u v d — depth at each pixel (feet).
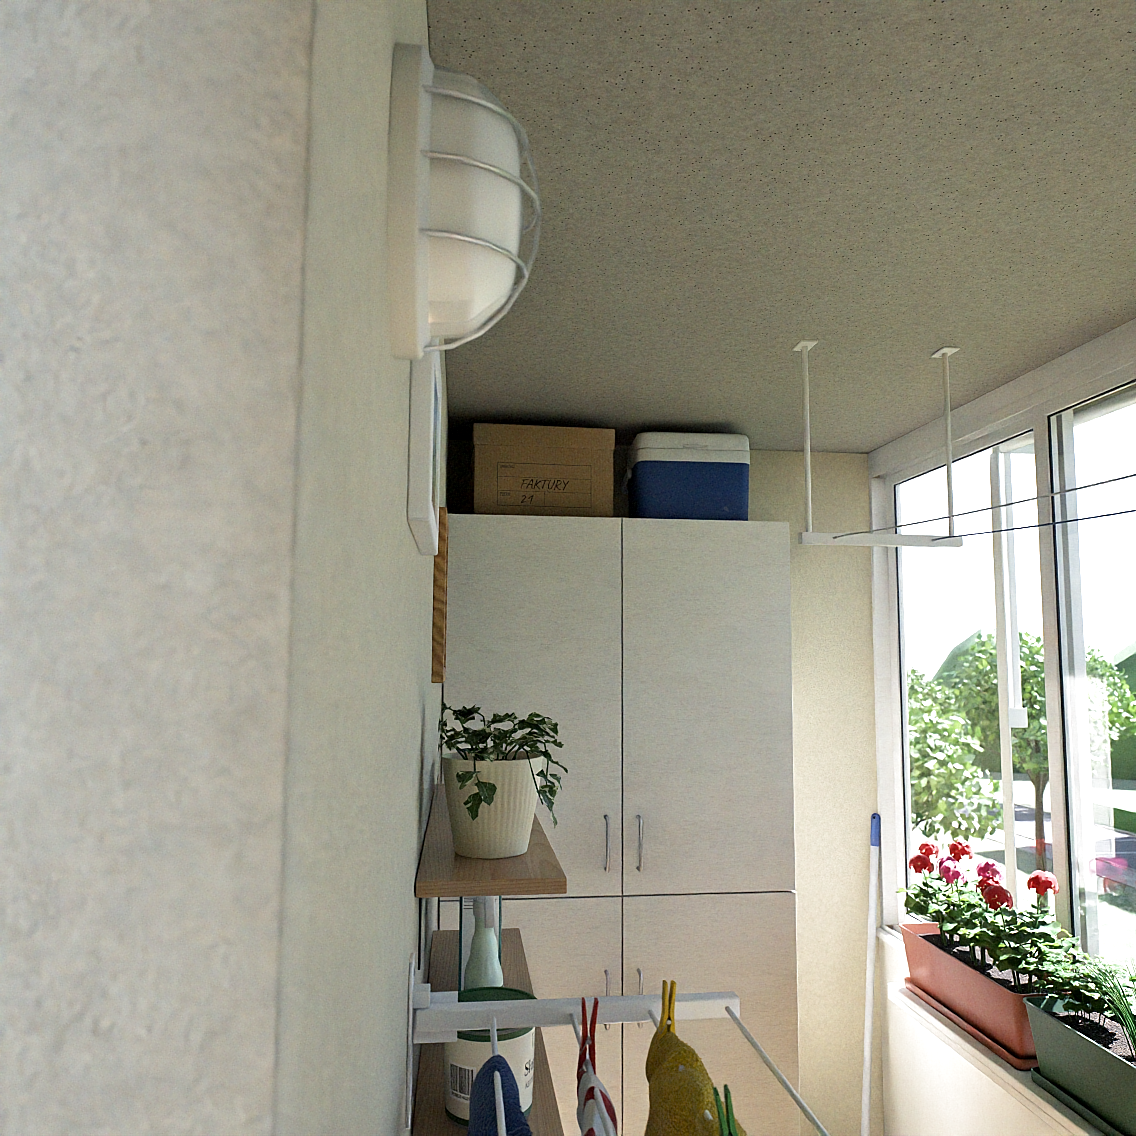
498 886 3.303
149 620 0.823
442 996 3.077
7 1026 0.777
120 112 0.864
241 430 0.849
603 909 7.530
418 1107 3.485
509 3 3.084
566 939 7.470
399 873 2.437
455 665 7.575
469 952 4.468
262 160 0.876
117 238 0.852
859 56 3.345
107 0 0.873
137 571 0.826
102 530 0.825
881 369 6.934
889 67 3.406
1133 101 3.603
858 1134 9.031
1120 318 5.880
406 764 2.679
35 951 0.785
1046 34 3.221
